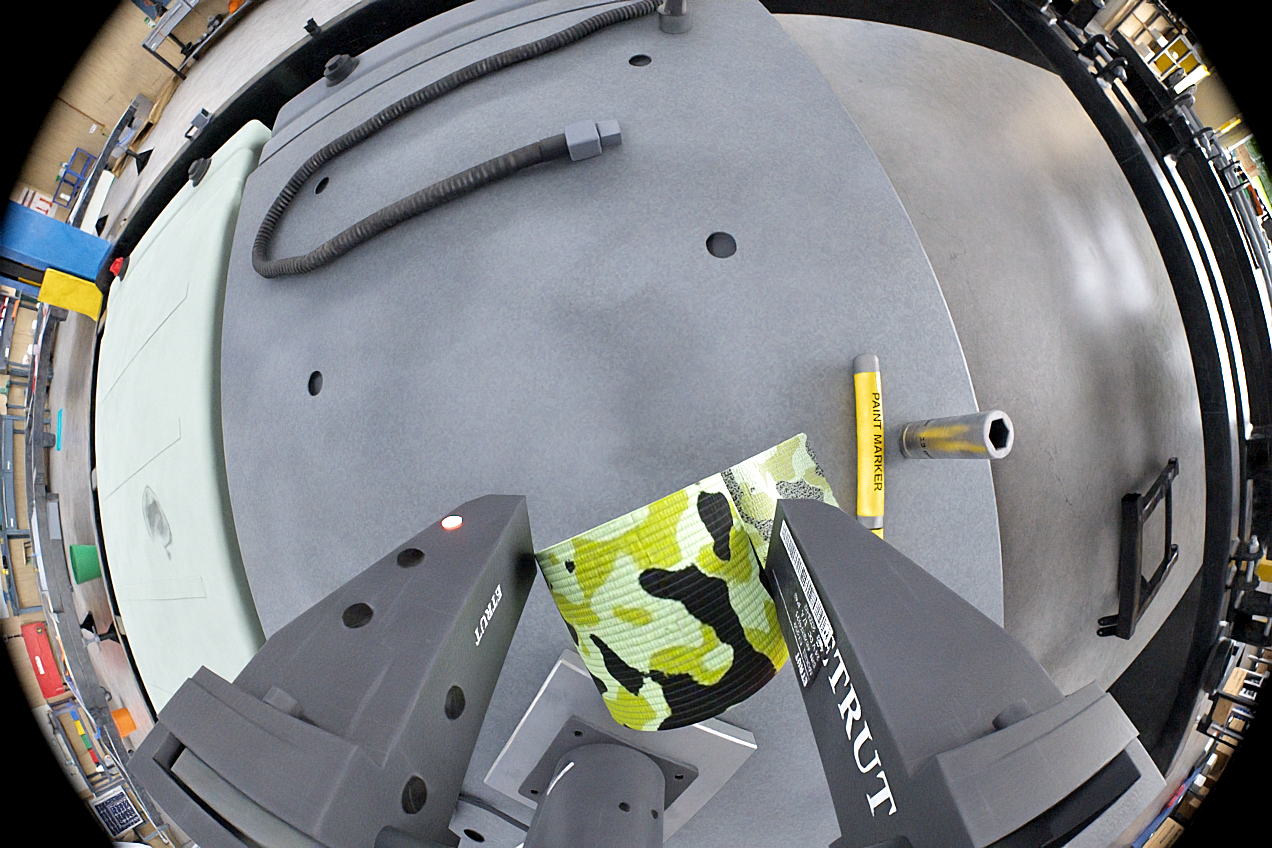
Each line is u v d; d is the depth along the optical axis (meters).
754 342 0.226
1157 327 0.720
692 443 0.223
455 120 0.249
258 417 0.239
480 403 0.230
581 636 0.085
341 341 0.239
